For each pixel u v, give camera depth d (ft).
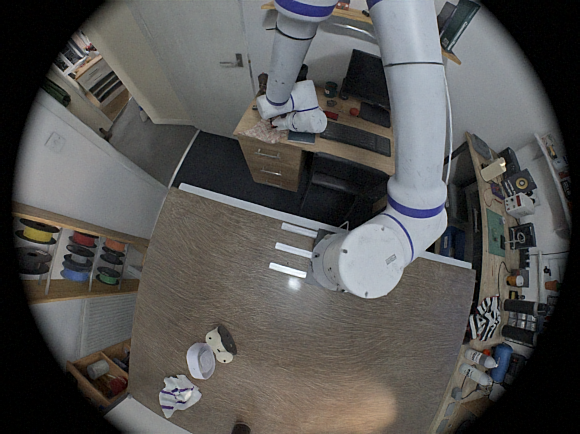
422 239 1.160
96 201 2.496
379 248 1.106
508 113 1.846
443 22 1.106
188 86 3.818
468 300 1.832
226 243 2.098
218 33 2.175
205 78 3.447
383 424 1.267
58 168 1.466
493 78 1.529
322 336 1.795
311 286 1.977
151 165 5.712
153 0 1.367
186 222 2.156
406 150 0.957
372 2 0.491
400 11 0.434
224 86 3.630
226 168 5.651
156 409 1.228
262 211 2.230
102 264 2.775
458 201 4.195
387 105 2.954
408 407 1.337
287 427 1.317
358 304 1.910
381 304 1.902
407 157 0.977
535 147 1.819
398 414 1.310
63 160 1.529
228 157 5.773
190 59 2.867
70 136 1.540
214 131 5.874
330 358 1.701
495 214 2.259
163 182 5.498
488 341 1.531
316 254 1.955
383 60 0.740
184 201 2.238
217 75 3.301
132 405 1.110
